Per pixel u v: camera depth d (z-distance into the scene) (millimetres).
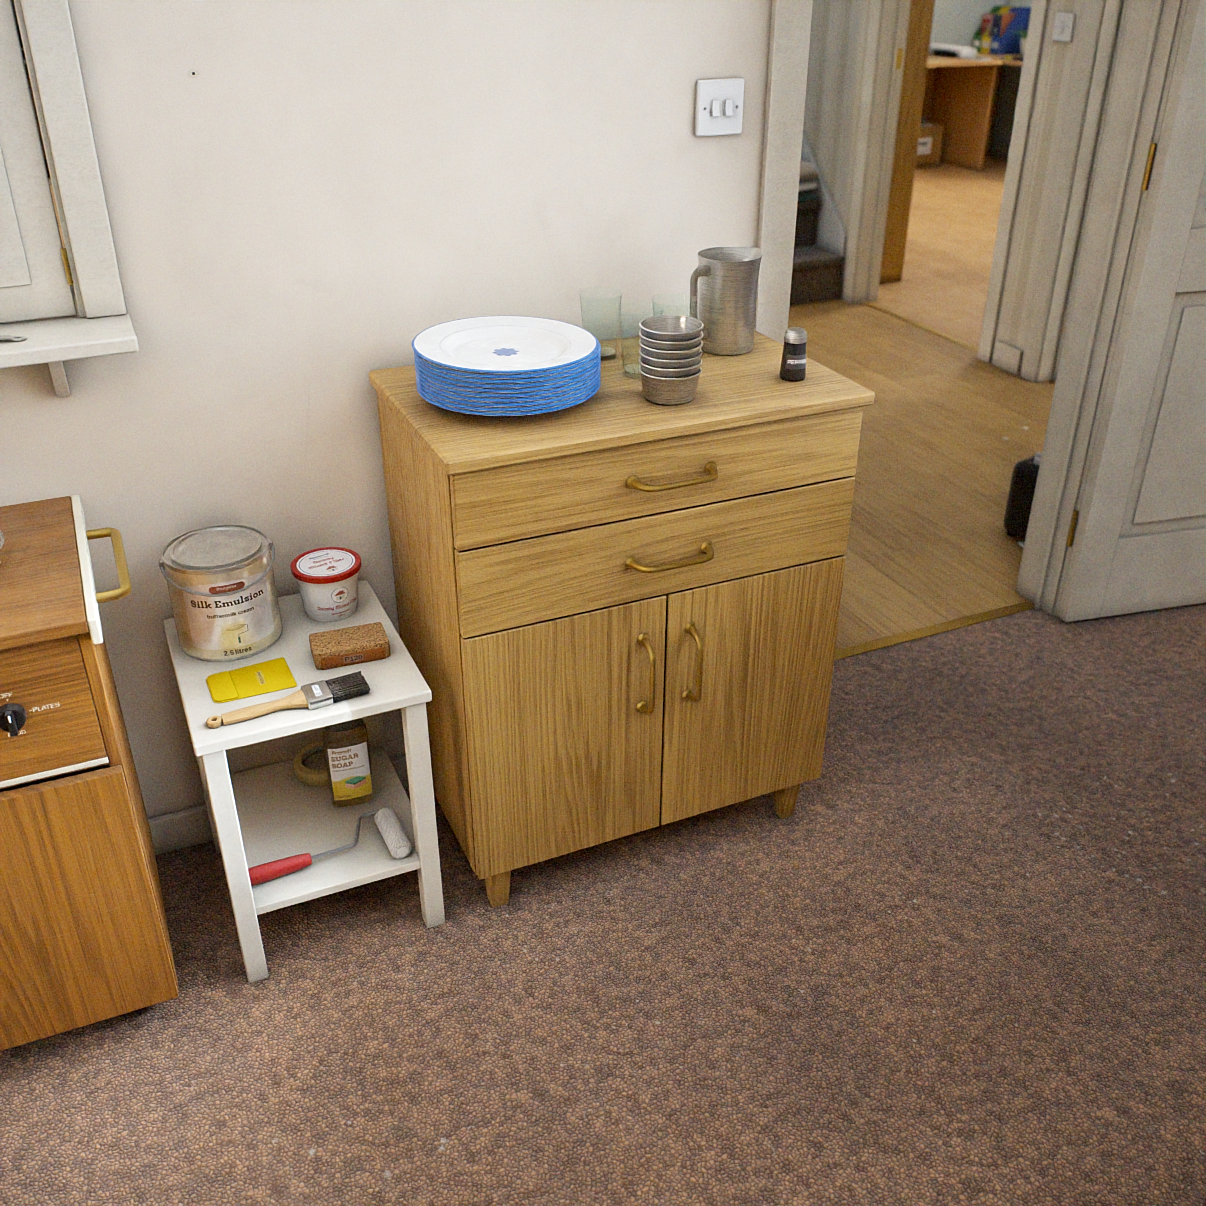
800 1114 1654
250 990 1844
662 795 2008
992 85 8205
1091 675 2650
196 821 2117
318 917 1984
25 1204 1525
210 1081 1696
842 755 2387
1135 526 2763
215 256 1717
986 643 2769
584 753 1890
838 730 2462
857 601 2942
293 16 1619
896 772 2338
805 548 1891
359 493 1980
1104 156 2461
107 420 1757
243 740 1645
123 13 1534
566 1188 1554
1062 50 3984
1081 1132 1629
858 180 5119
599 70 1829
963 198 7586
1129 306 2479
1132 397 2572
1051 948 1929
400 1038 1766
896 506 3437
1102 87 3930
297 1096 1675
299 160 1706
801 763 2118
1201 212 2408
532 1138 1619
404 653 1830
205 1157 1589
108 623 1898
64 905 1575
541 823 1919
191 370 1776
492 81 1769
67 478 1770
